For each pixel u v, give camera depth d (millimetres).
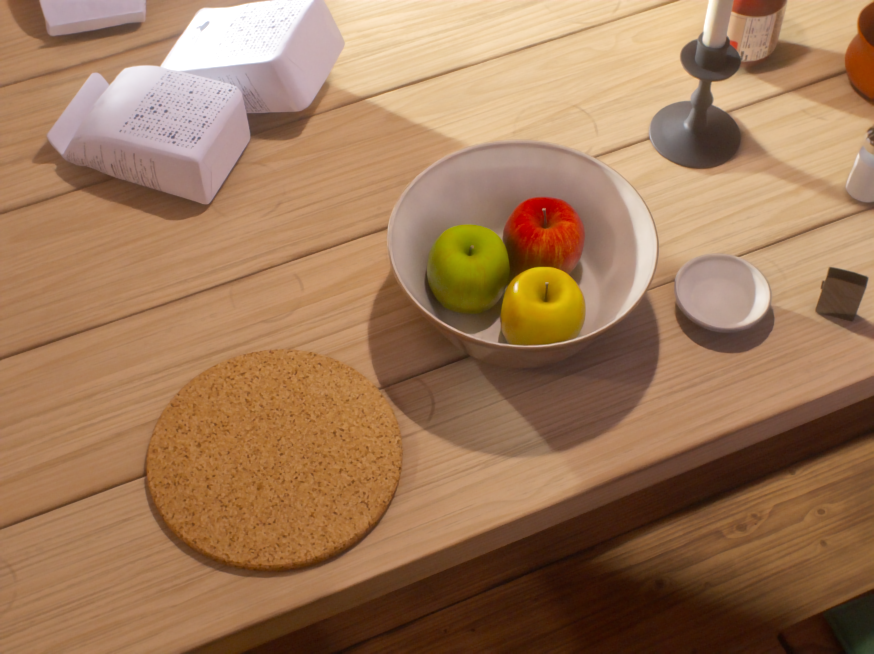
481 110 1545
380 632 2017
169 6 1634
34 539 1245
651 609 2041
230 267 1419
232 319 1382
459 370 1351
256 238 1440
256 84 1473
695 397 1336
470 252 1347
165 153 1412
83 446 1299
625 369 1353
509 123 1534
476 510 1265
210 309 1389
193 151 1407
